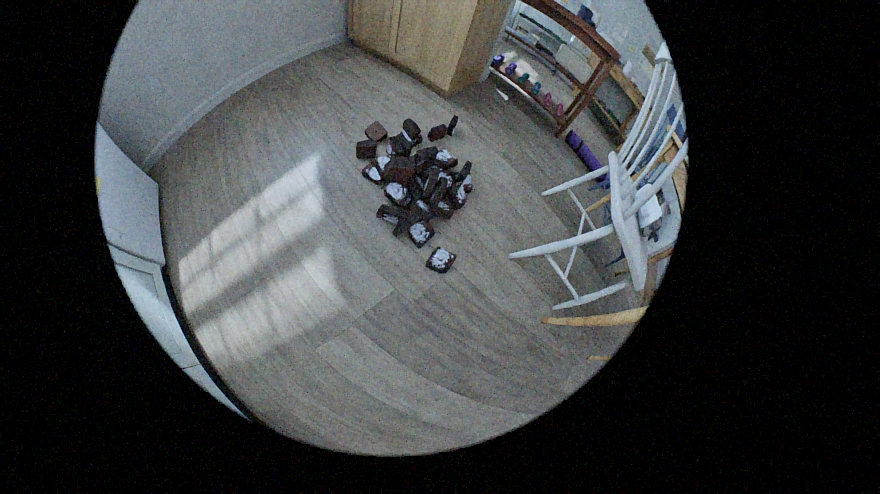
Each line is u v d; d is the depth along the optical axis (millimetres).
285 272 451
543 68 1820
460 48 679
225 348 193
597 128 1297
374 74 1032
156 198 363
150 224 253
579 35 478
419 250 548
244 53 778
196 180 542
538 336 317
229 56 704
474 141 824
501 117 958
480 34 682
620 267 382
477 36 678
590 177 415
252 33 728
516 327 367
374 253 532
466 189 652
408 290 473
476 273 507
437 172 584
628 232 138
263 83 942
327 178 654
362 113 844
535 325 354
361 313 417
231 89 851
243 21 623
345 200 618
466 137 831
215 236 445
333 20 1085
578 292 392
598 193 737
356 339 361
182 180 518
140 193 242
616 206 186
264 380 168
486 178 720
